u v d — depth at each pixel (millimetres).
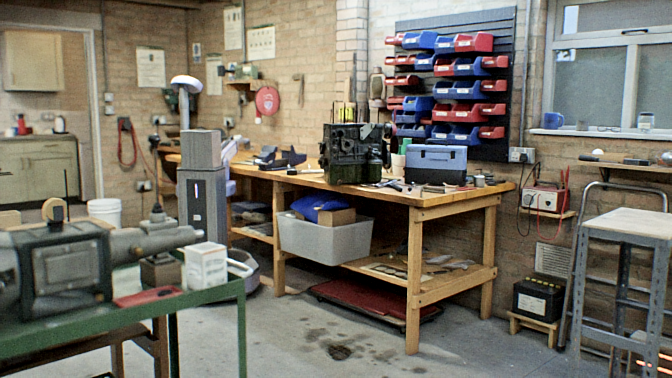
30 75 6843
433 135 3486
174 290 1685
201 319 3455
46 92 7257
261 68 5101
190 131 3532
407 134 3673
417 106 3577
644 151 2781
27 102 7117
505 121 3312
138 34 5679
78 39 7448
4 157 6502
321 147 3211
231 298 3691
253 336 3212
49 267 1462
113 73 5554
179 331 3275
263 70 5078
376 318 3487
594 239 2940
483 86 3264
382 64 4005
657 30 2781
